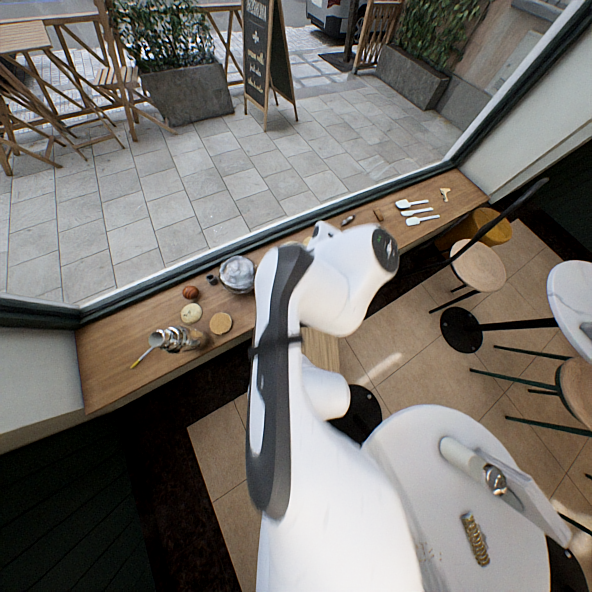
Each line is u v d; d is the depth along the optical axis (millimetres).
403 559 92
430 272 1492
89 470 712
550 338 1353
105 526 661
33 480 561
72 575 533
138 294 659
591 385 795
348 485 103
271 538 102
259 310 183
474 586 358
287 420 112
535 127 792
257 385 136
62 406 490
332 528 89
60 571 517
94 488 689
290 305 167
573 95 671
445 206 997
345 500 97
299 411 119
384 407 1098
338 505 95
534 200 1835
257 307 192
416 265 1506
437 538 385
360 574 81
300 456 104
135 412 987
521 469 1016
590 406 758
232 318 680
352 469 110
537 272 1591
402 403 1113
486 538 390
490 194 1085
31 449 591
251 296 717
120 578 623
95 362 586
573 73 649
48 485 585
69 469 652
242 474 926
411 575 90
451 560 372
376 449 444
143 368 593
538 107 759
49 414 456
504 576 367
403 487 418
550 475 1013
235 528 842
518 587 361
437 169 1070
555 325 800
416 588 88
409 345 1253
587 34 591
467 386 1177
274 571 95
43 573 490
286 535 92
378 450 444
